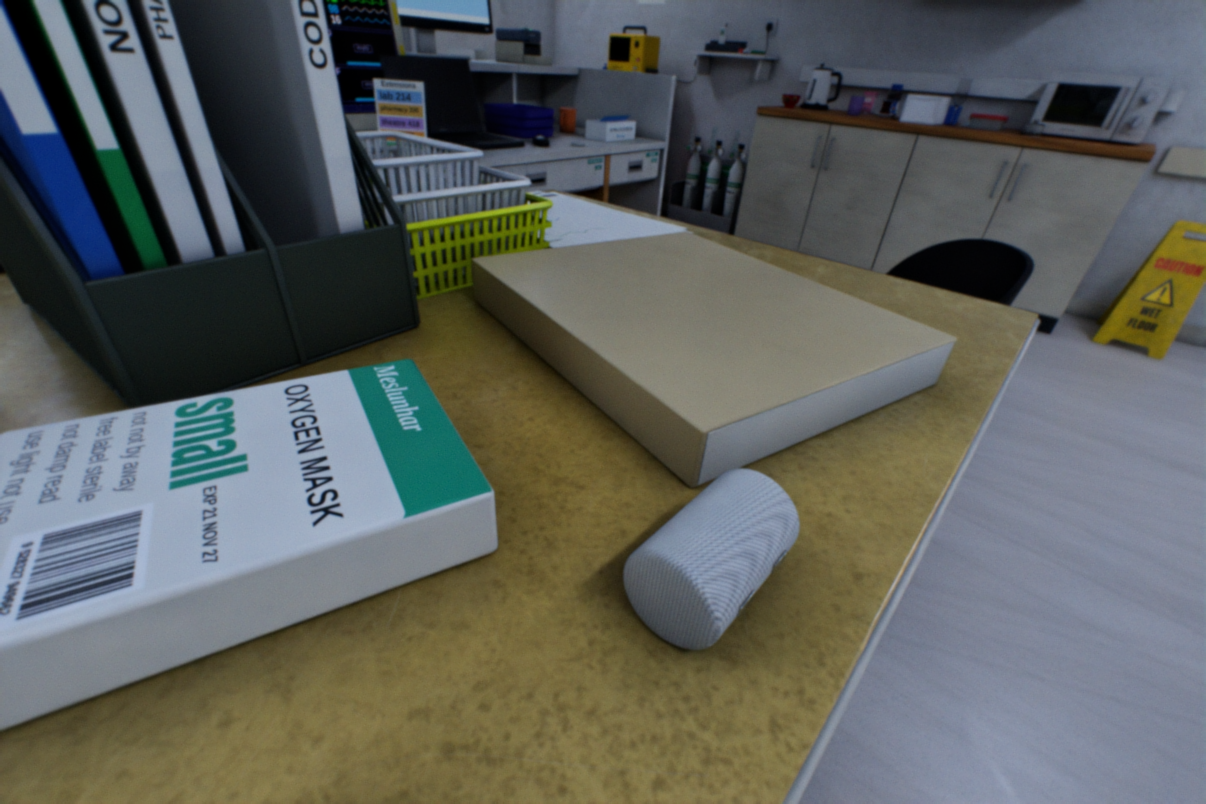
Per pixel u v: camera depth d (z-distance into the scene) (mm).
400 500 226
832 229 3414
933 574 1475
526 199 594
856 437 359
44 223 276
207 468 236
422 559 235
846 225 3352
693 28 4023
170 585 186
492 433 339
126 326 301
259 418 268
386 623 224
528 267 479
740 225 3801
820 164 3317
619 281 463
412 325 453
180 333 323
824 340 387
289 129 367
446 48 4024
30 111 250
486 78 2499
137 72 272
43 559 191
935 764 1066
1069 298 2794
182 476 230
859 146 3138
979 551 1558
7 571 186
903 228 3157
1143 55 2677
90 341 324
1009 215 2820
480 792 175
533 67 2419
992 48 3019
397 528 219
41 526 203
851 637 232
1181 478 1916
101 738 182
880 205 3188
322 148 354
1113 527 1679
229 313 340
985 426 391
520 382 393
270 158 400
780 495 239
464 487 235
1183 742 1132
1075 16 2772
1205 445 2109
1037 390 2407
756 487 238
